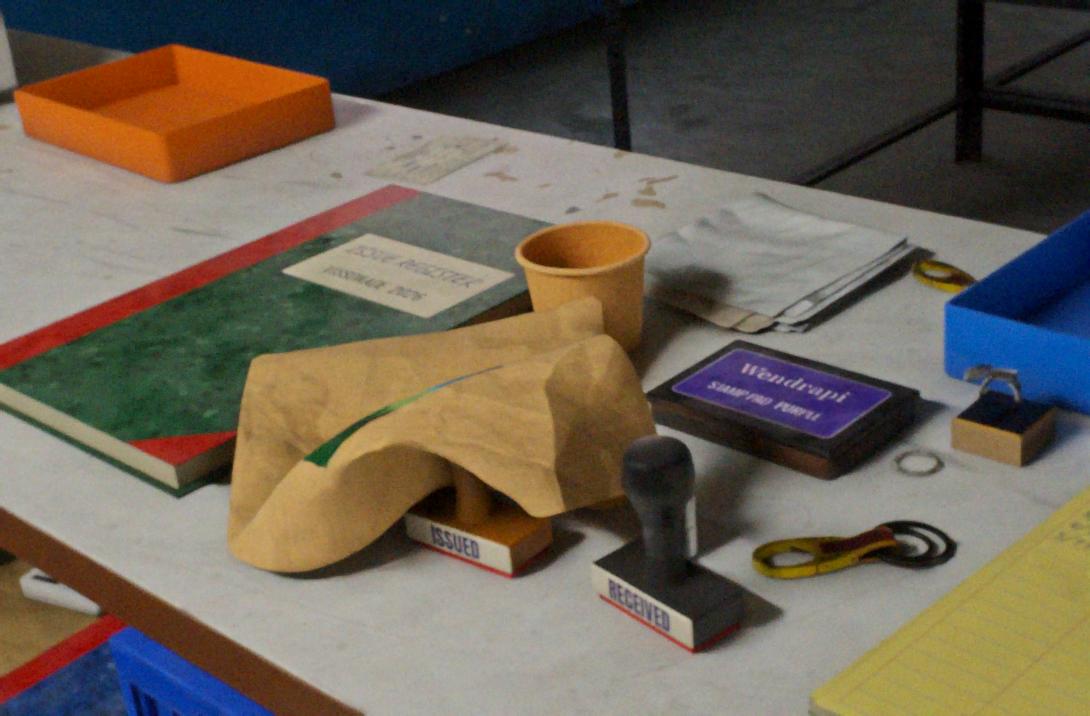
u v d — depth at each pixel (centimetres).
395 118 134.2
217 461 81.5
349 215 108.0
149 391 86.3
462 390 69.3
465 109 460.2
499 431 67.6
